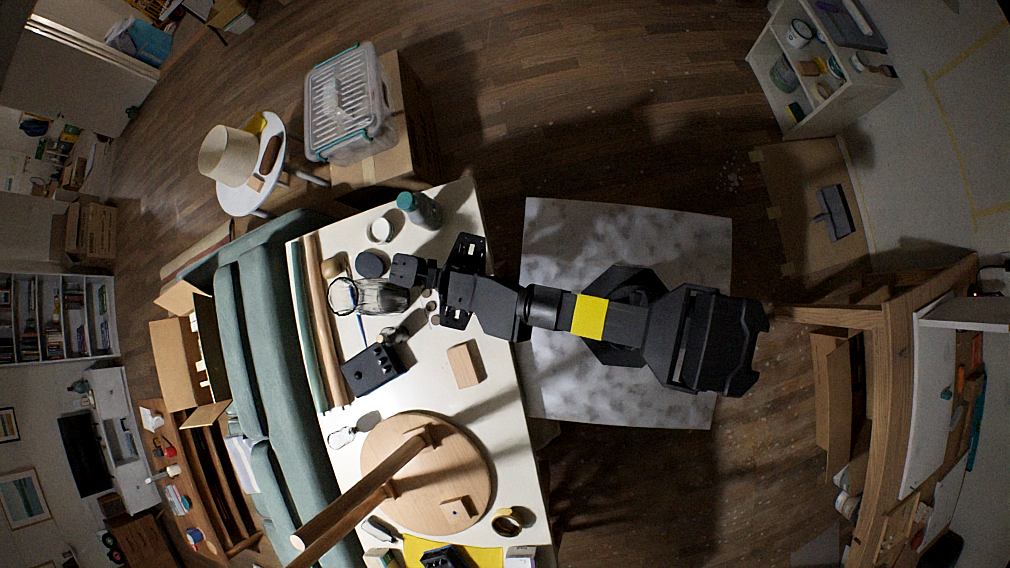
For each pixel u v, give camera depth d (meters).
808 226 1.237
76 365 1.859
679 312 0.327
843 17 0.611
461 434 0.753
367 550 0.805
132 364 2.224
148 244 2.145
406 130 1.214
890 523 0.473
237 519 1.722
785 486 1.222
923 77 0.446
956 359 0.438
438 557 0.733
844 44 0.628
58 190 1.787
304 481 0.836
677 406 0.721
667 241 0.733
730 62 1.307
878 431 0.603
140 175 2.252
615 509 1.406
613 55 1.433
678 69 1.369
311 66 1.783
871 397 1.055
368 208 1.468
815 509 1.160
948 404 0.428
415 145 1.272
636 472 1.394
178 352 1.108
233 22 1.806
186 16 2.326
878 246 1.067
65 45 0.968
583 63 1.463
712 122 1.341
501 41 1.543
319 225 1.131
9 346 0.990
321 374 0.839
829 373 0.926
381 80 1.121
